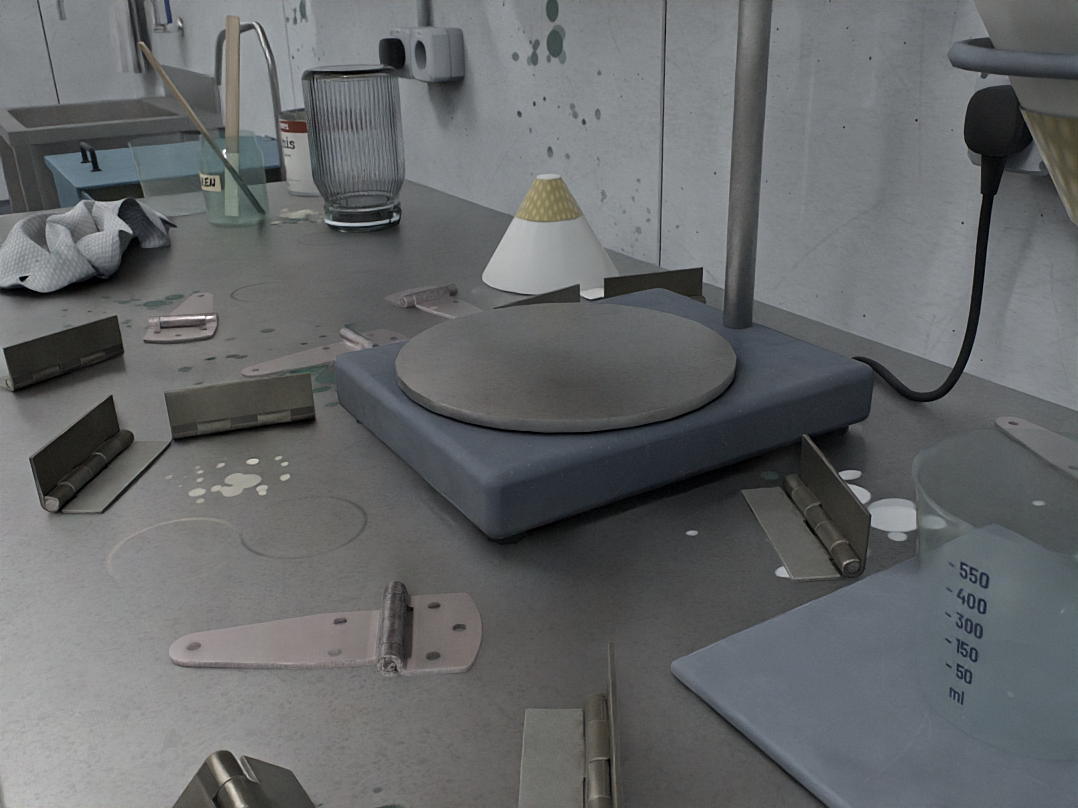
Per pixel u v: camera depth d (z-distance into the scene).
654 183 1.096
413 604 0.508
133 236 1.241
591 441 0.571
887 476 0.630
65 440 0.634
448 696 0.447
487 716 0.434
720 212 1.014
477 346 0.695
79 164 1.934
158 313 0.988
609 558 0.549
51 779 0.406
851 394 0.665
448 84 1.459
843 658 0.452
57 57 3.327
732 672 0.445
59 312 0.999
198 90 2.662
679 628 0.489
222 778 0.367
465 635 0.483
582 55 1.158
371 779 0.401
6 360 0.789
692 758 0.407
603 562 0.546
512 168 1.355
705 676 0.442
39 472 0.606
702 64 0.988
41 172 2.436
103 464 0.661
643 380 0.629
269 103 2.207
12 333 0.941
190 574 0.545
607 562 0.546
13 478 0.659
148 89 3.278
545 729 0.421
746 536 0.567
